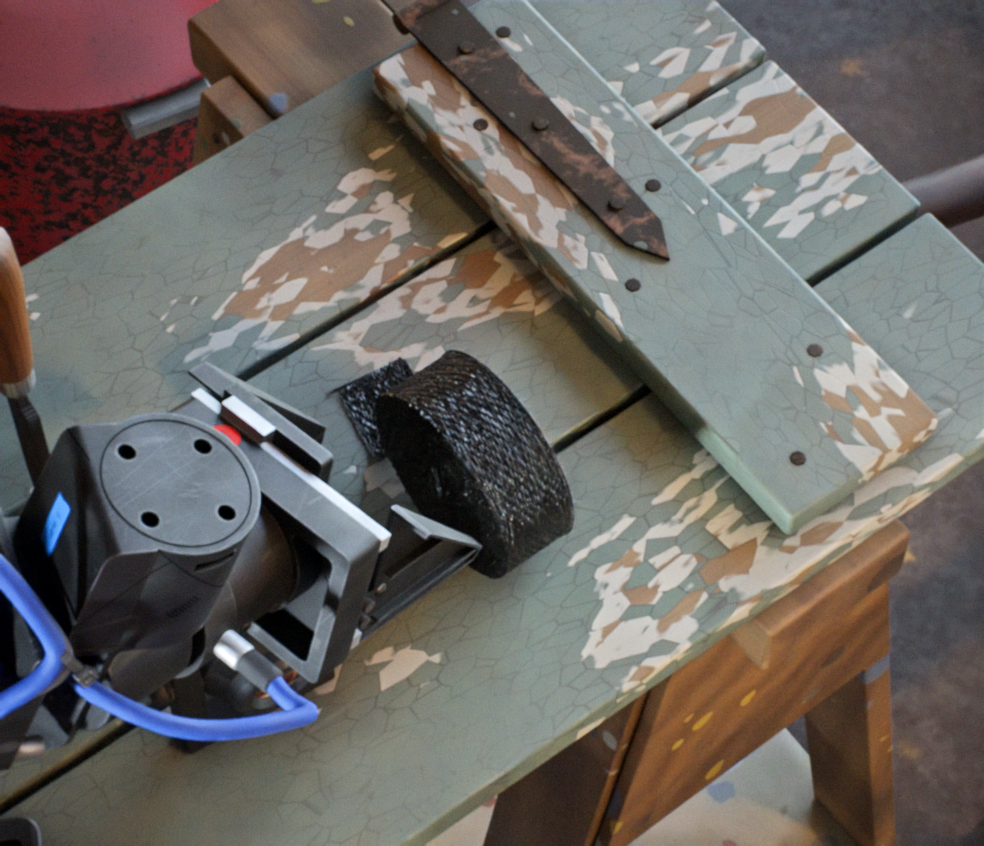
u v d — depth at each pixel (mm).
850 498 1237
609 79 1365
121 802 1161
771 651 1238
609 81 1364
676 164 1313
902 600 1980
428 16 1358
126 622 941
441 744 1174
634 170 1311
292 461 1044
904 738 1922
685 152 1340
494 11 1363
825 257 1307
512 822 1466
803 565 1220
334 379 1272
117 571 912
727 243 1288
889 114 2213
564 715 1181
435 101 1334
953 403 1263
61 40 1752
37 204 1831
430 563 1099
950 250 1309
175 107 1746
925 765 1912
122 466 927
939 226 1316
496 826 1484
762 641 1231
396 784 1165
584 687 1188
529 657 1196
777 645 1237
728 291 1274
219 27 1408
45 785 1177
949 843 1881
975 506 2021
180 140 1800
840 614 1265
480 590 1213
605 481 1242
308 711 994
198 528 923
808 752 1917
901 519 2015
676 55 1372
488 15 1362
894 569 1270
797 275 1279
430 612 1208
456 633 1202
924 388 1268
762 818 1889
